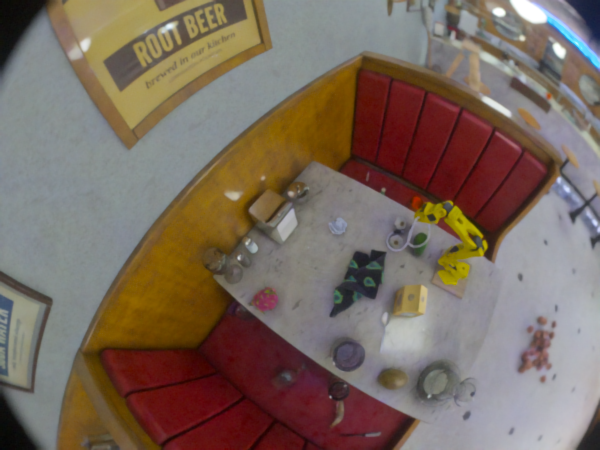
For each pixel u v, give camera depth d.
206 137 0.516
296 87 0.683
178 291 0.678
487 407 0.887
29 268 0.180
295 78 0.651
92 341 0.369
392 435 0.672
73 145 0.222
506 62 1.353
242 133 0.601
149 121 0.340
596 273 0.961
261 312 0.707
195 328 0.872
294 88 0.678
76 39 0.096
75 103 0.183
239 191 0.722
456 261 0.675
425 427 0.948
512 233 1.479
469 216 1.086
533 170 0.605
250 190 0.769
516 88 1.333
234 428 0.542
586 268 1.064
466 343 0.596
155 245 0.516
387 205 0.880
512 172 0.710
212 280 0.831
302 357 0.905
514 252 1.400
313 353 0.663
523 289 1.241
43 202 0.196
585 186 1.150
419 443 0.891
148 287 0.546
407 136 1.018
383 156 1.229
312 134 0.907
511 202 0.806
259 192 0.820
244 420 0.625
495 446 0.652
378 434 0.677
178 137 0.444
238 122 0.578
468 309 0.651
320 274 0.784
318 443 0.696
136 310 0.527
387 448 0.637
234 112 0.544
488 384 0.982
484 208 0.972
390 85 0.870
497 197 0.860
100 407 0.258
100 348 0.413
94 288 0.380
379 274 0.710
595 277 0.949
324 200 0.919
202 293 0.810
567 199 1.458
